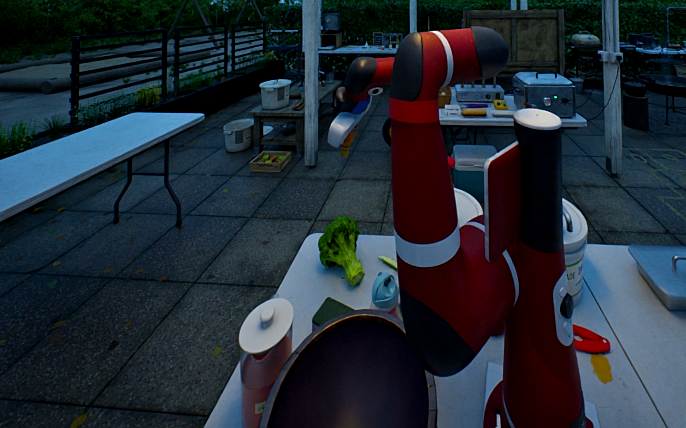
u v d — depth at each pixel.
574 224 0.824
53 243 1.893
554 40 3.577
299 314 0.763
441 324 0.403
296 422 0.517
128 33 3.416
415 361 0.564
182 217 2.120
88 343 1.325
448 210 0.436
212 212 2.170
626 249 0.959
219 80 4.642
